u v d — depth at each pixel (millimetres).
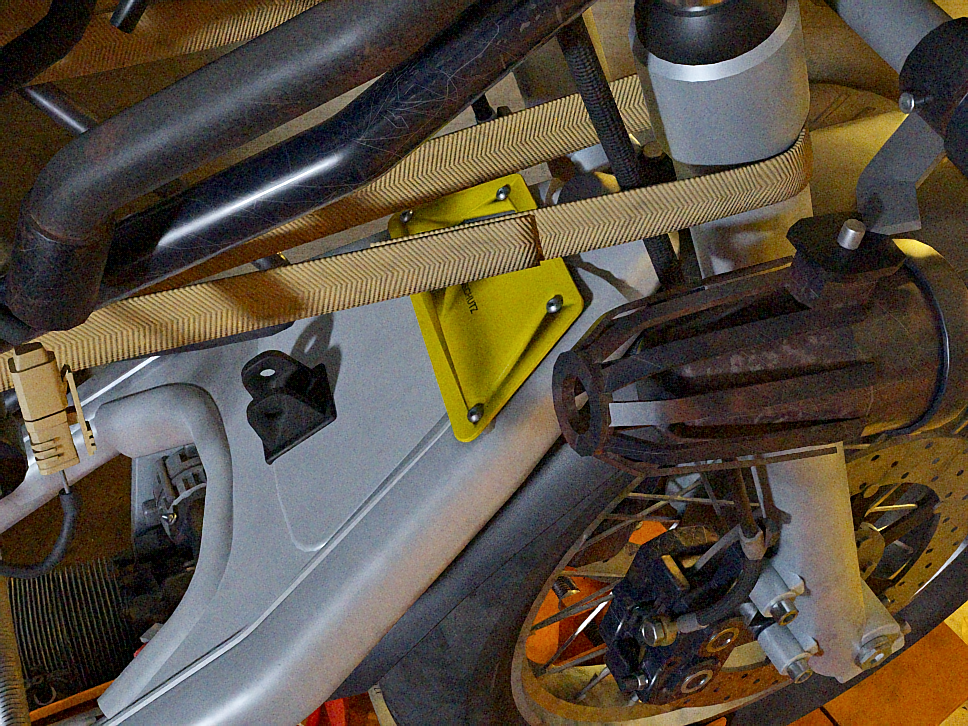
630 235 481
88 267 344
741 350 428
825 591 800
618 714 1078
